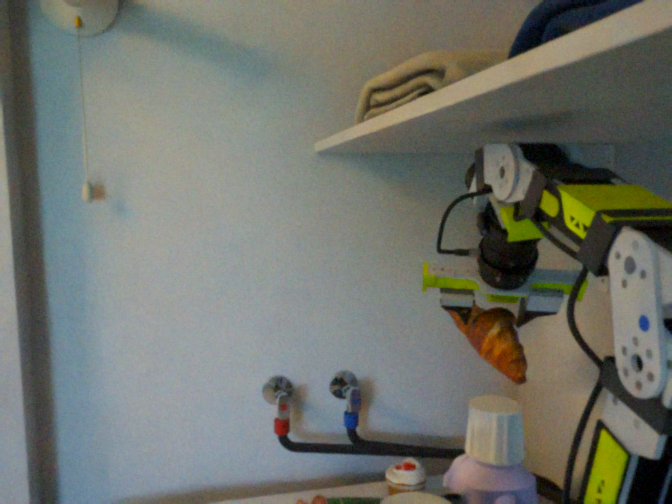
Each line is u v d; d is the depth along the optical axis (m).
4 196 0.824
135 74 0.899
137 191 0.919
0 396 0.852
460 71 0.553
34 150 0.880
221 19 0.918
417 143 0.802
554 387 0.996
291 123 0.961
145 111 0.908
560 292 0.663
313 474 1.039
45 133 0.881
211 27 0.916
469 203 1.047
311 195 0.981
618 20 0.262
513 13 1.025
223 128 0.937
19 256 0.863
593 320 0.890
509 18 1.024
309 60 0.956
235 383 0.989
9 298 0.840
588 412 0.417
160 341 0.953
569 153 0.549
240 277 0.970
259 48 0.936
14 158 0.855
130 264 0.929
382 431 1.059
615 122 0.567
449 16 1.000
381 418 1.056
